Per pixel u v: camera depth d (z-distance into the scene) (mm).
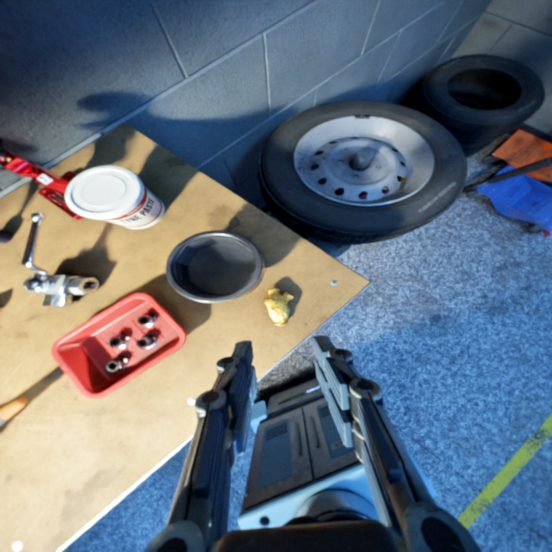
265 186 536
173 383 287
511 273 1155
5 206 360
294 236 330
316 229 519
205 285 272
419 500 58
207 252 282
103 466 267
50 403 286
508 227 1216
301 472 523
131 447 271
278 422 755
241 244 259
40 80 293
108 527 955
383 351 1086
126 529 951
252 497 505
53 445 274
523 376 1038
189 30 354
